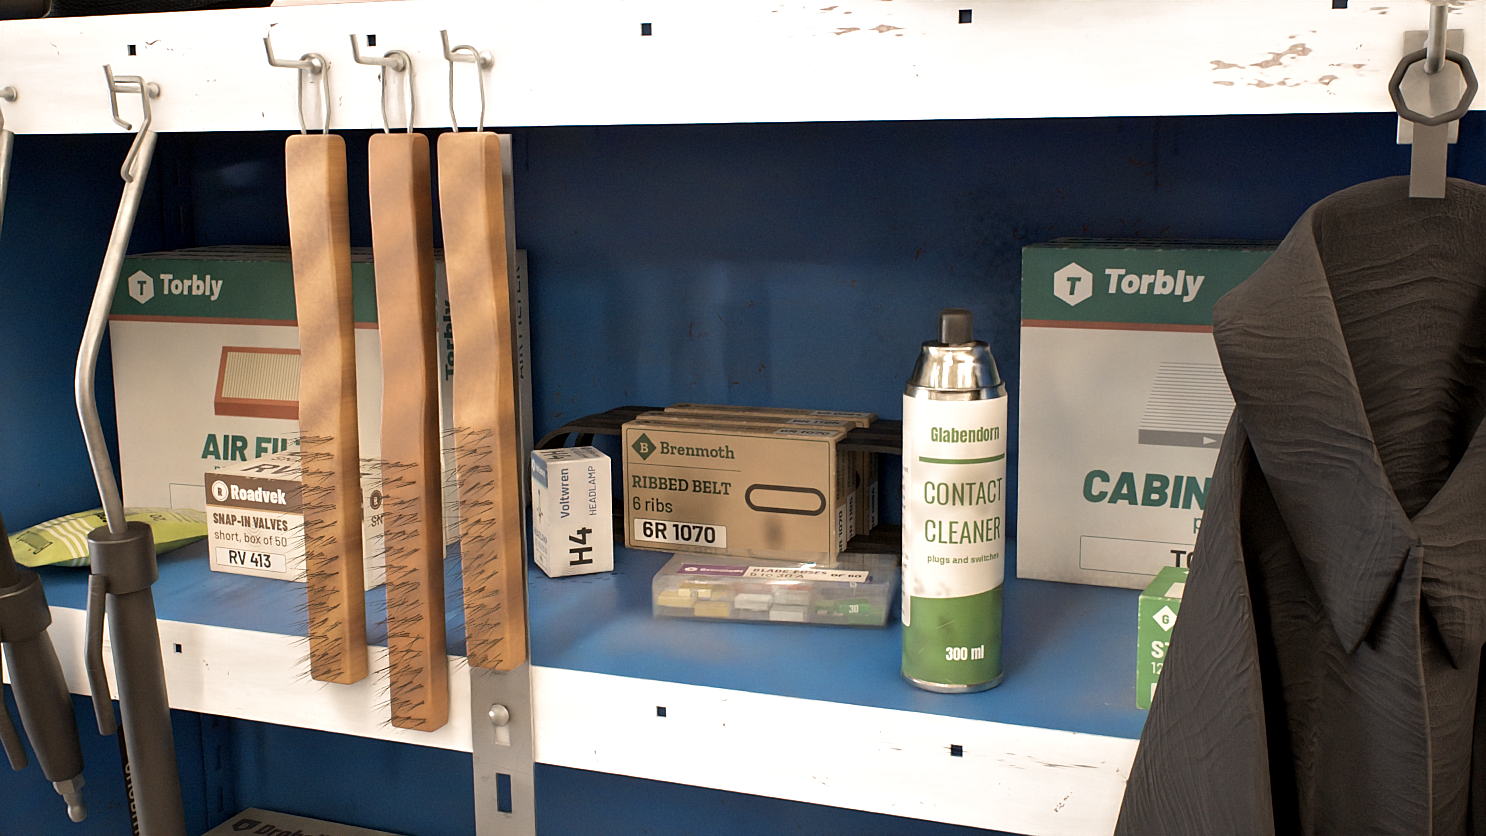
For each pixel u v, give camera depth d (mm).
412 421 812
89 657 841
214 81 840
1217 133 995
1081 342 948
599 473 999
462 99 787
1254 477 628
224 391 1128
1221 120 993
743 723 787
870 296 1095
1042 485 971
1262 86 650
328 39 810
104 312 828
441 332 1063
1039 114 685
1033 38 681
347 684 851
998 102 690
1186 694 635
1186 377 928
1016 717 751
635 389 1174
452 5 780
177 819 898
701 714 795
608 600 951
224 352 1123
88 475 1209
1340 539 598
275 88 826
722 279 1134
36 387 1158
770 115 730
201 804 1349
